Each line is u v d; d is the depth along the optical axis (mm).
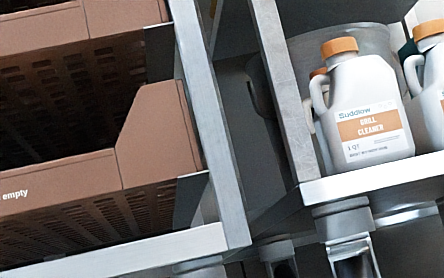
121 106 1169
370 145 845
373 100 854
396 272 1513
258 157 1550
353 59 873
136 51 933
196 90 821
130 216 1081
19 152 1293
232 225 796
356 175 810
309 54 1253
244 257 1509
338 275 836
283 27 1418
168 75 1036
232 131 1556
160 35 868
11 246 1104
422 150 910
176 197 969
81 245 1369
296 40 1255
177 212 1161
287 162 1293
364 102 854
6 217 808
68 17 836
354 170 847
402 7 1469
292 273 1318
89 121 1194
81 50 862
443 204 1418
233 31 1372
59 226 1000
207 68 826
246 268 1496
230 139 1478
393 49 1611
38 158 1376
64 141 1295
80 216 965
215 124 815
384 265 1514
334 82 882
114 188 809
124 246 786
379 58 878
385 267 1514
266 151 1553
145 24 840
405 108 935
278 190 1540
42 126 1157
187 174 808
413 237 1528
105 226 1136
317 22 1436
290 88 823
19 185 803
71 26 834
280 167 1327
